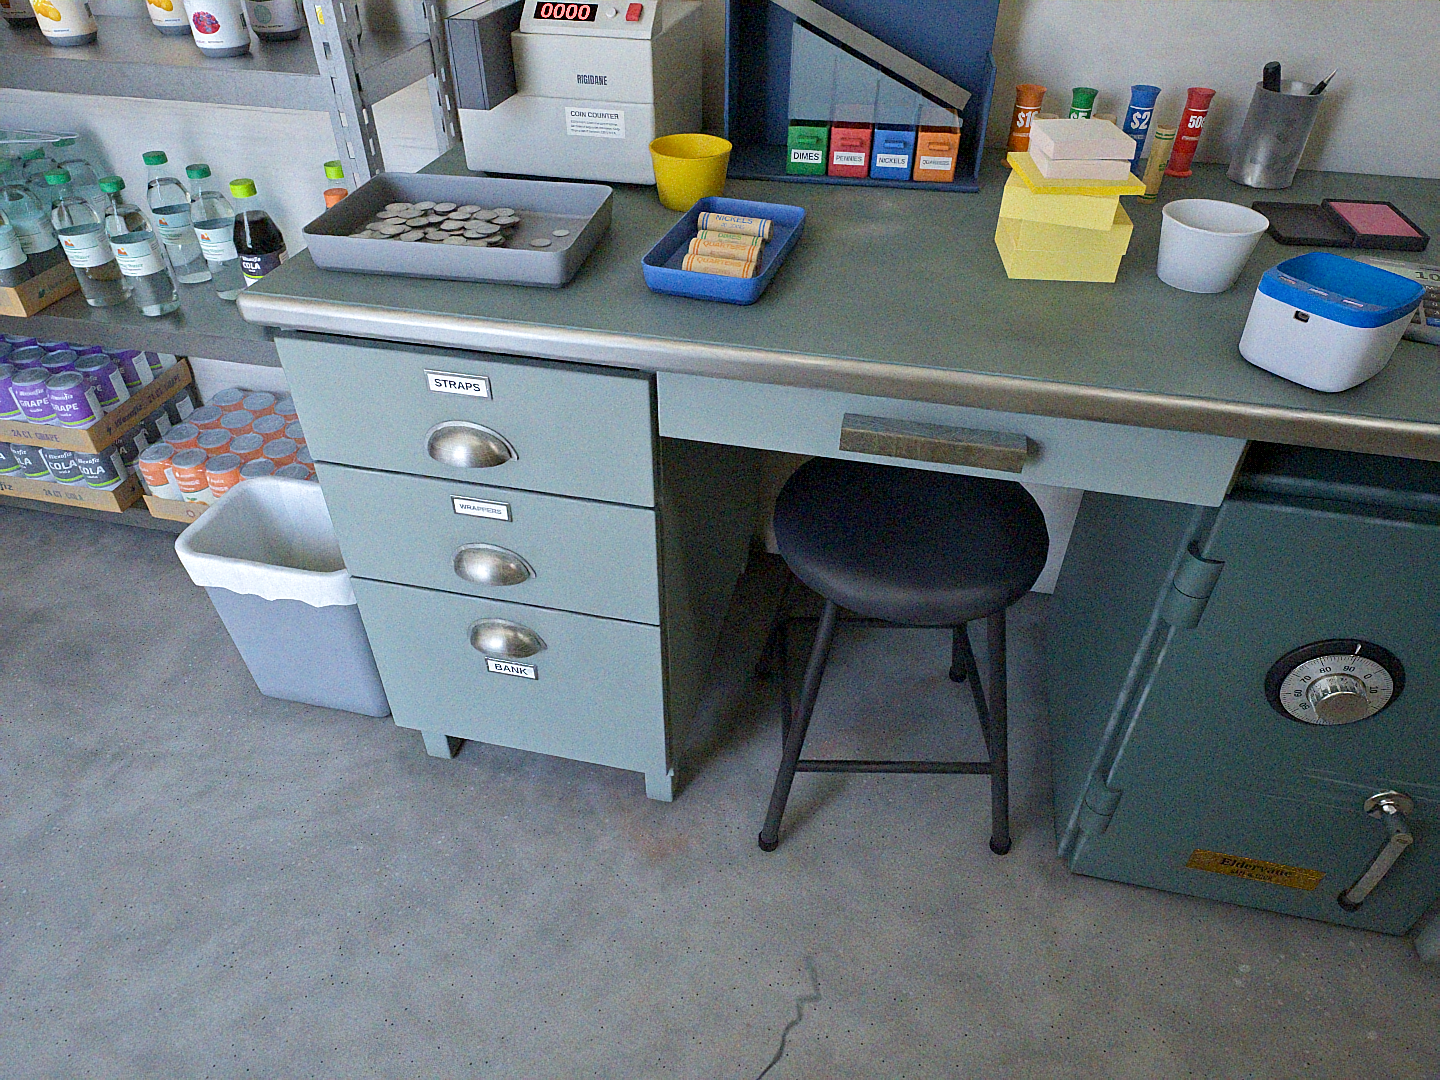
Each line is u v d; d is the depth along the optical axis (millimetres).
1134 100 1127
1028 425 827
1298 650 956
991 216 1067
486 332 863
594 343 845
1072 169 879
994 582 1041
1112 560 1218
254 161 1535
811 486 1170
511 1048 1097
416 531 1077
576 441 948
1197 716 1044
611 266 953
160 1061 1084
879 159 1126
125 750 1428
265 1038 1104
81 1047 1095
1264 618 946
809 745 1442
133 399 1702
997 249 993
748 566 1769
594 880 1264
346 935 1203
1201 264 891
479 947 1191
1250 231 912
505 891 1251
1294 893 1187
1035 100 1150
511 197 1045
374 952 1186
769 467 1680
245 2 1274
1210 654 988
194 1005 1133
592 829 1326
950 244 1003
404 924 1215
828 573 1057
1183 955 1188
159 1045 1098
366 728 1464
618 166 1109
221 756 1421
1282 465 897
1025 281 930
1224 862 1178
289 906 1233
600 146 1099
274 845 1303
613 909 1232
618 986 1154
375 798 1364
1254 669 987
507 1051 1094
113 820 1333
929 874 1274
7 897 1241
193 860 1285
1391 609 908
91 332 1491
